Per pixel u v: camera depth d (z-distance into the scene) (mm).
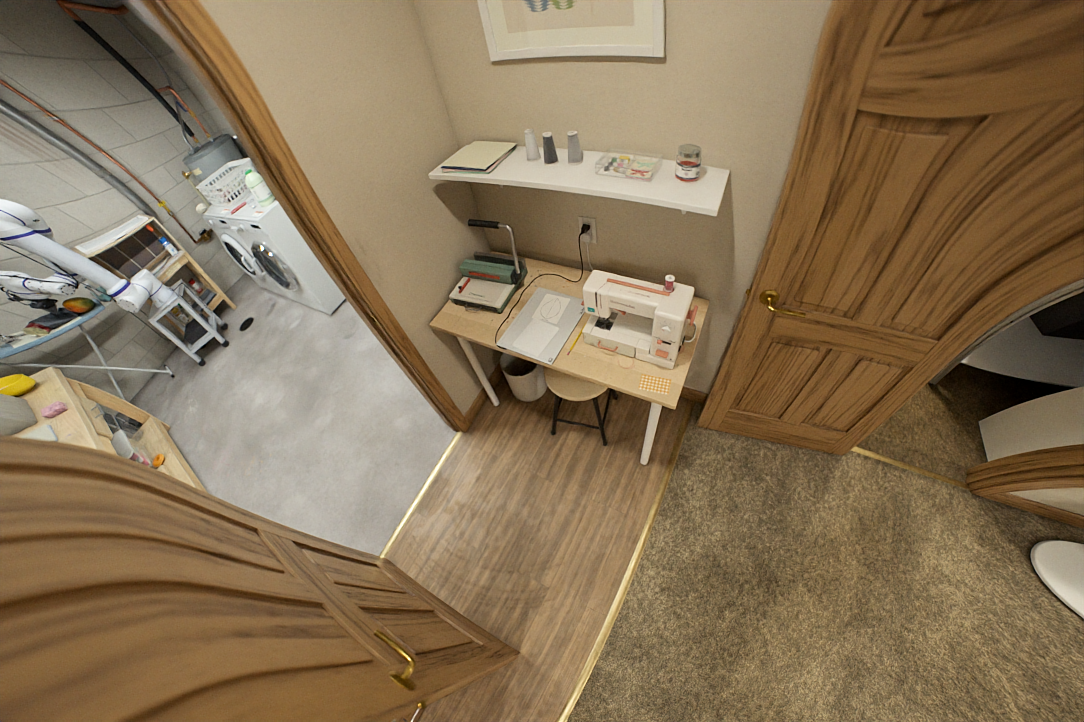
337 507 1860
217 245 3185
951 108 504
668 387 1171
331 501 1884
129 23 2149
